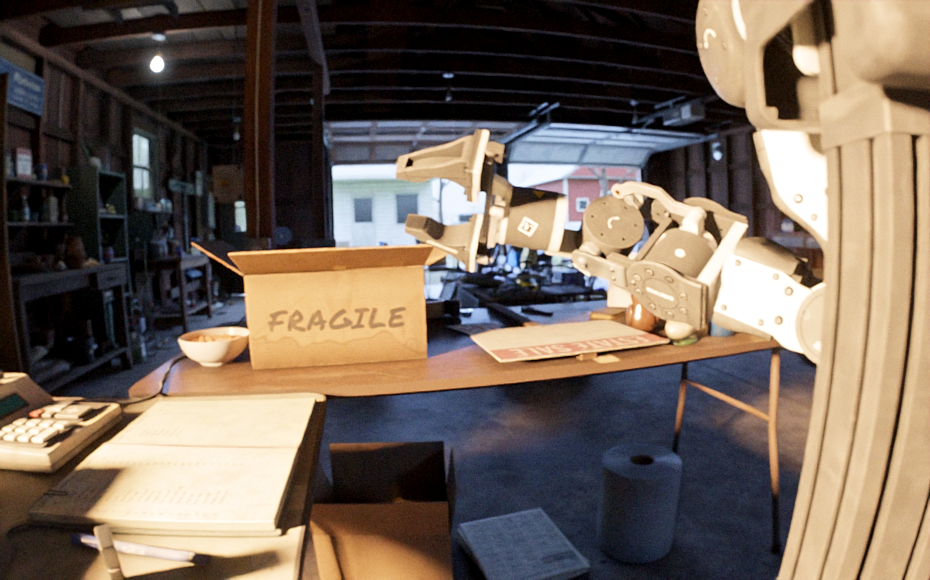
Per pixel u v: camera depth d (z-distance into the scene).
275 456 0.563
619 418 2.526
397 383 0.910
